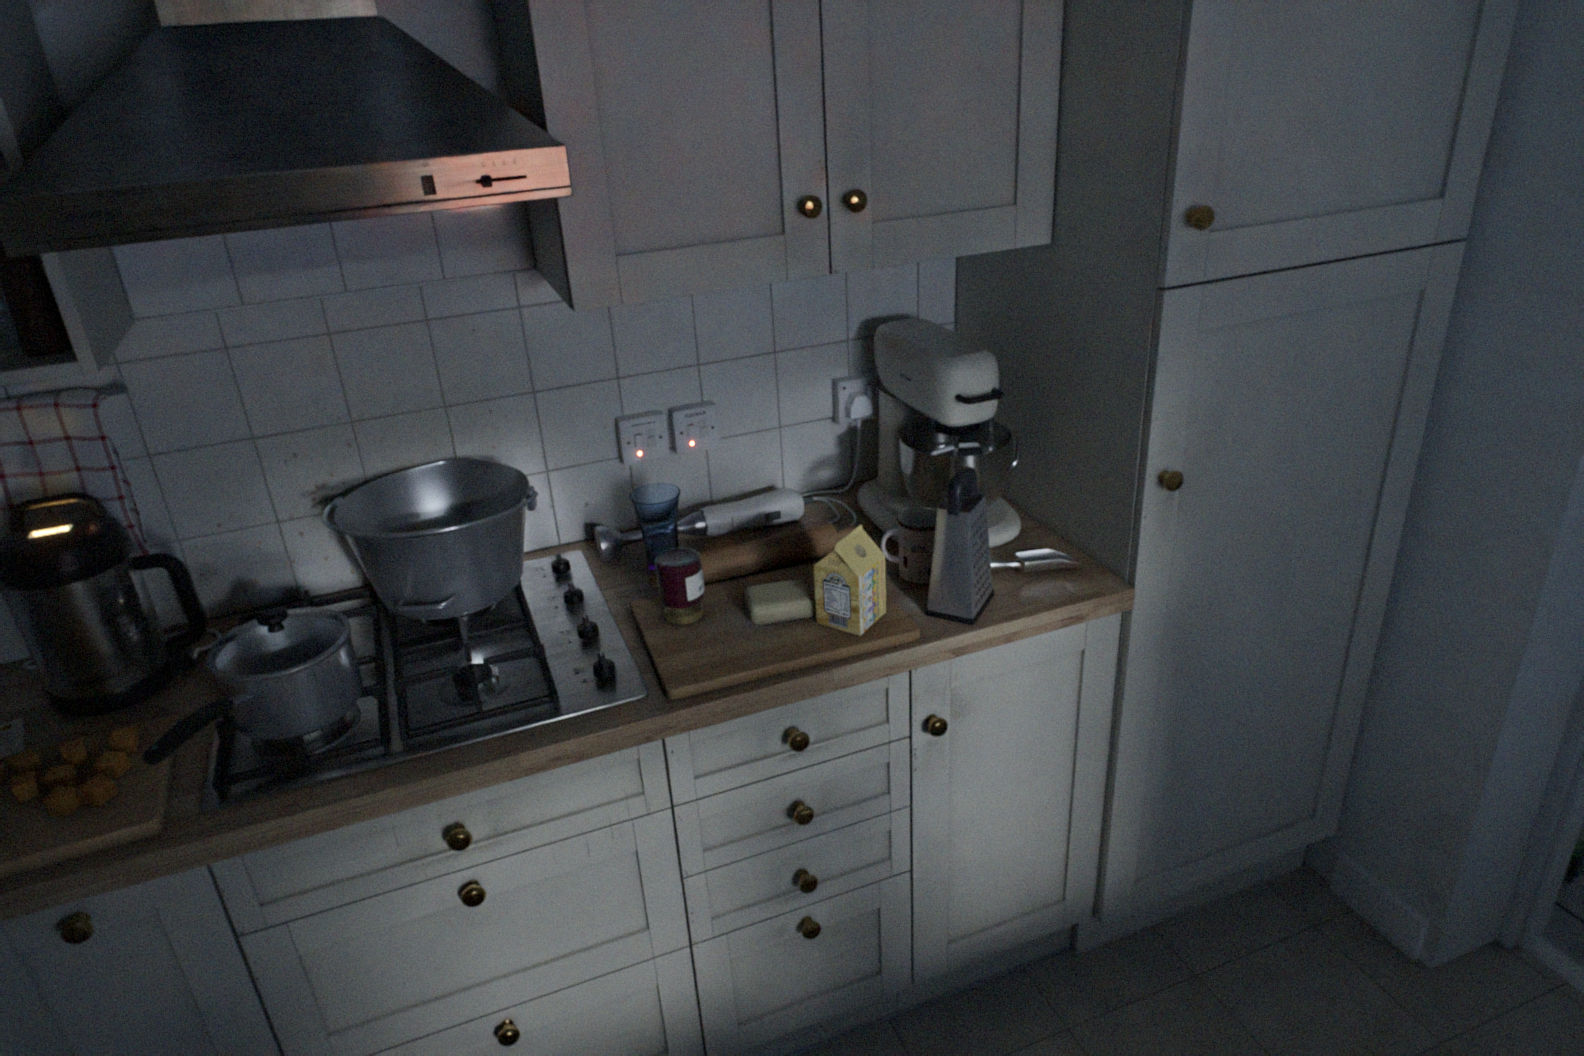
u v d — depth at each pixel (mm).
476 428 1841
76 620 1493
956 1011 2084
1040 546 1880
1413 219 1648
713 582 1811
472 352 1788
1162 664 1850
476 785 1416
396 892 1466
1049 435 1880
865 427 2131
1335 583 1938
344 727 1482
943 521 1615
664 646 1613
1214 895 2290
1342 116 1529
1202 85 1414
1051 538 1906
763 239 1564
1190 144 1443
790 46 1470
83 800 1348
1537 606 1747
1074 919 2064
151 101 1197
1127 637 1787
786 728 1619
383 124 1235
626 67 1409
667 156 1474
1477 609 1851
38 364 1334
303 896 1415
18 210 1092
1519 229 1647
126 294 1571
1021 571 1787
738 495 2085
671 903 1661
